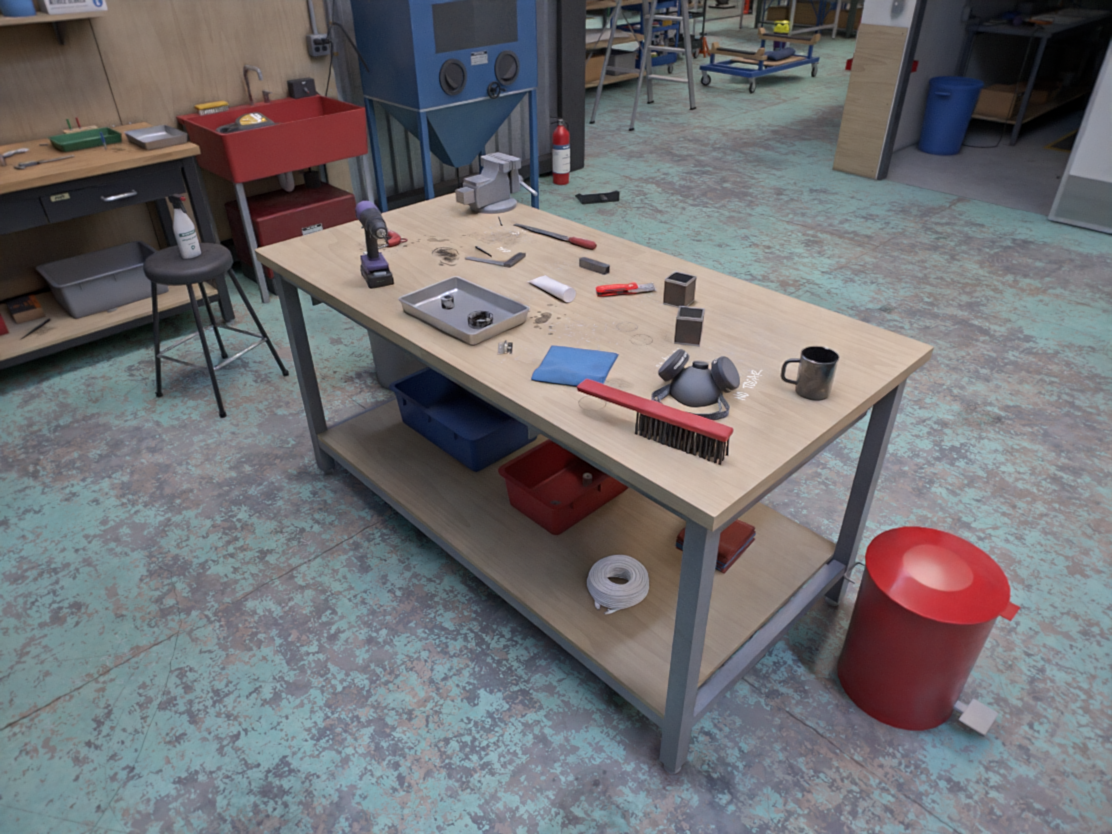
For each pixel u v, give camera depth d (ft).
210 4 12.880
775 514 7.990
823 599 7.884
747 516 7.967
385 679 7.112
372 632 7.571
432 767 6.387
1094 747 6.492
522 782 6.272
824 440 5.306
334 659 7.305
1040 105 23.481
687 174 20.076
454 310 6.800
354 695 6.972
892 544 6.499
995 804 6.091
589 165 20.822
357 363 11.985
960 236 16.272
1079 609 7.748
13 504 9.228
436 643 7.453
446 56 13.915
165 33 12.592
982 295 13.859
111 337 12.764
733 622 6.802
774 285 14.283
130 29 12.234
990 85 24.729
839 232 16.519
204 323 13.164
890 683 6.438
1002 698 6.895
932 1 19.743
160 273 9.927
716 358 5.514
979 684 7.020
